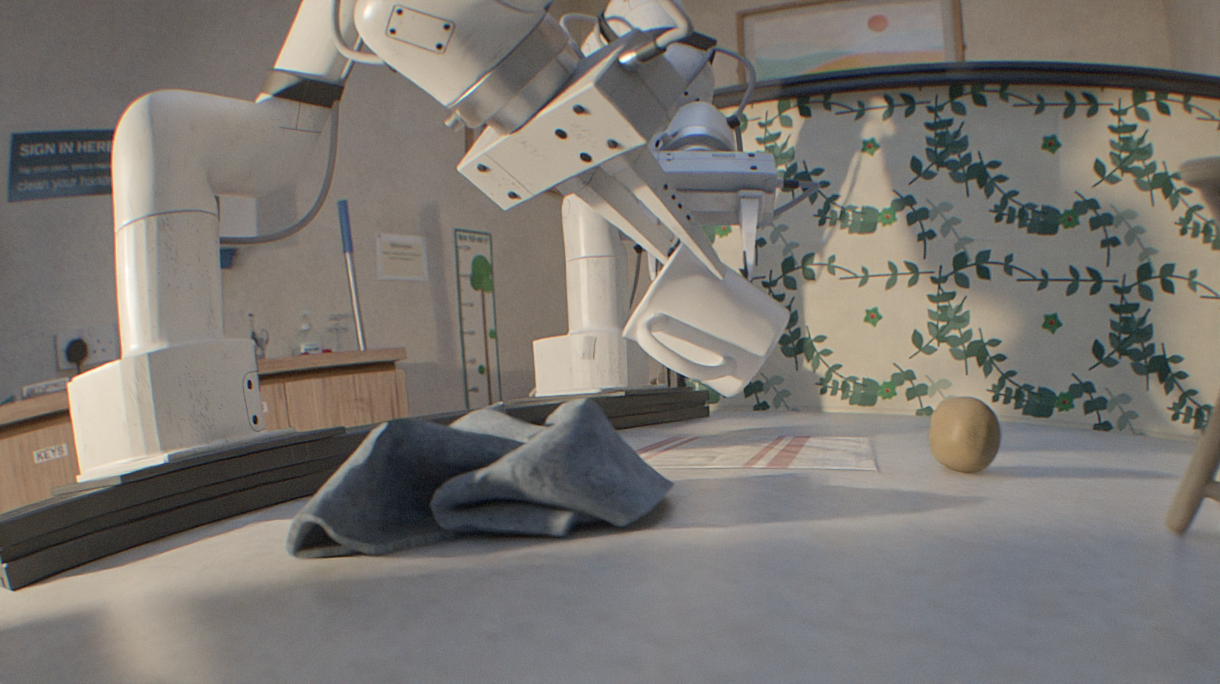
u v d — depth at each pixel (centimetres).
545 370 86.4
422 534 27.0
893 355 103.9
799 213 100.3
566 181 37.0
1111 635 15.9
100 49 81.3
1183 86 65.7
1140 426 91.8
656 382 224.4
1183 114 69.5
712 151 54.5
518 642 16.3
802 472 41.7
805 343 108.9
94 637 18.8
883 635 16.1
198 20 99.3
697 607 18.2
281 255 150.0
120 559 31.8
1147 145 74.2
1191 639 15.6
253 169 38.7
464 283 212.2
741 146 59.4
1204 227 75.8
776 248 104.2
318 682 14.5
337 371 140.8
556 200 242.3
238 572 25.3
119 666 16.1
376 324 185.2
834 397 110.6
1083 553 23.4
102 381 34.7
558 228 247.7
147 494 34.8
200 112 31.8
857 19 186.2
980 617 17.1
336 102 39.7
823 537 25.3
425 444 26.2
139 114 28.7
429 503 30.4
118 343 117.3
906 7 177.7
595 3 216.5
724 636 16.2
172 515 36.8
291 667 15.4
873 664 14.5
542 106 30.3
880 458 48.8
